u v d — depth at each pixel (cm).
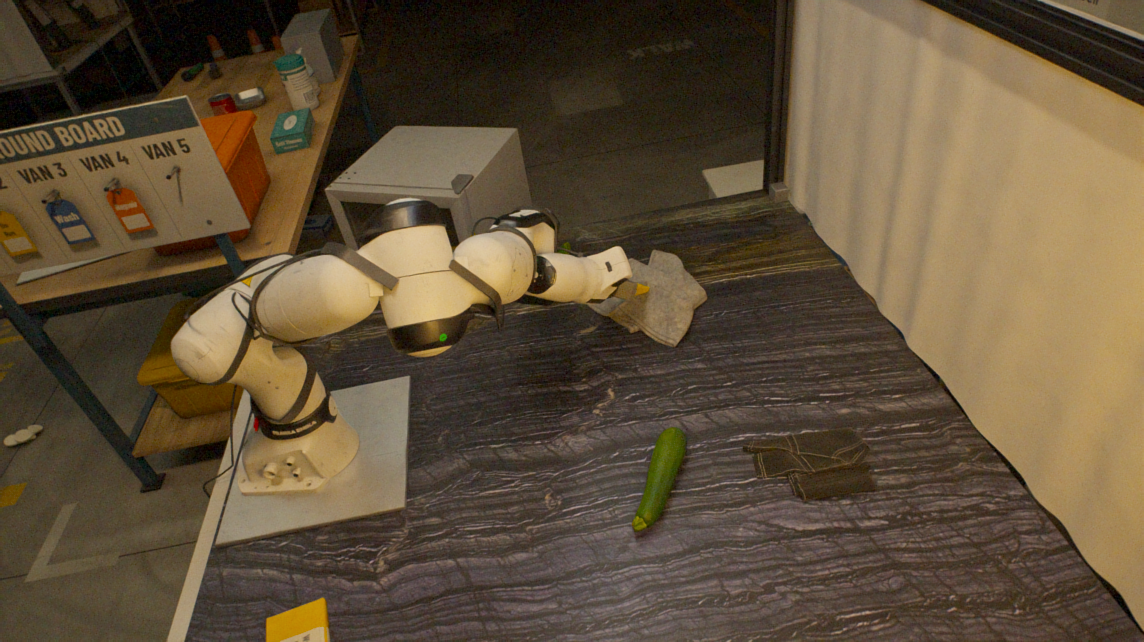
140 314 336.4
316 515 120.0
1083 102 81.8
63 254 179.7
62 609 213.4
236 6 830.3
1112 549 91.2
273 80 311.3
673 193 352.8
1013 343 102.7
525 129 438.5
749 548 104.9
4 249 176.7
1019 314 100.2
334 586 110.0
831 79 142.6
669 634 96.7
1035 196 92.6
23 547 234.5
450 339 95.0
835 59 139.4
